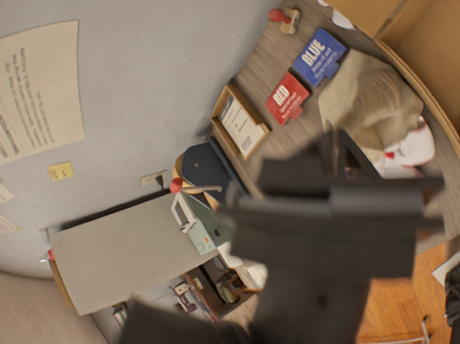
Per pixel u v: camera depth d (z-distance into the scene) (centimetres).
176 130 60.0
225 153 63.3
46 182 37.7
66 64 22.0
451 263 26.6
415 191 5.5
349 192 7.0
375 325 107.5
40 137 27.6
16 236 38.8
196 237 71.5
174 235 81.0
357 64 26.6
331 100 32.4
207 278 275.6
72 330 88.2
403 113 21.9
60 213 52.6
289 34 35.8
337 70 31.1
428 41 16.3
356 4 14.5
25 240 45.2
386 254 5.1
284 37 36.9
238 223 8.8
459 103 15.3
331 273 5.8
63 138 33.1
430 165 21.8
